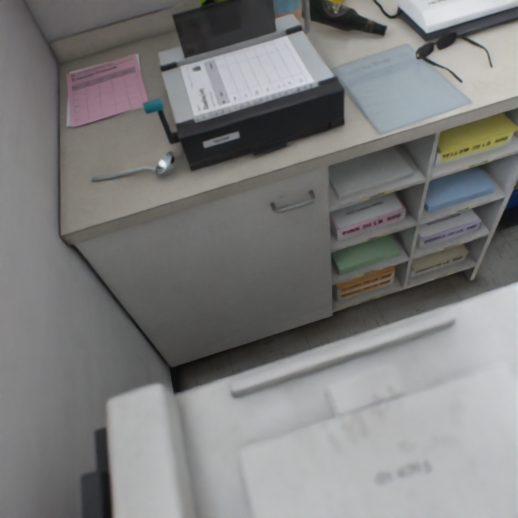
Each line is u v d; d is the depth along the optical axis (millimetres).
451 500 427
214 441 546
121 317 1245
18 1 1215
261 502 450
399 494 436
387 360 573
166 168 1001
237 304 1407
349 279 1511
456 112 1013
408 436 465
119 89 1264
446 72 1102
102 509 503
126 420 504
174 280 1227
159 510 446
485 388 482
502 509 417
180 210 1010
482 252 1616
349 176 1239
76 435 776
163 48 1370
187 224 1073
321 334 1727
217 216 1080
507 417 462
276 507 445
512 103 1032
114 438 495
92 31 1365
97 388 928
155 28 1407
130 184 1033
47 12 1315
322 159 1007
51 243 927
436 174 1213
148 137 1125
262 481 461
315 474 457
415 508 428
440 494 431
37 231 878
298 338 1731
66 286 934
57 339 818
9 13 1113
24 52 1133
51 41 1363
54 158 1107
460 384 488
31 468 619
